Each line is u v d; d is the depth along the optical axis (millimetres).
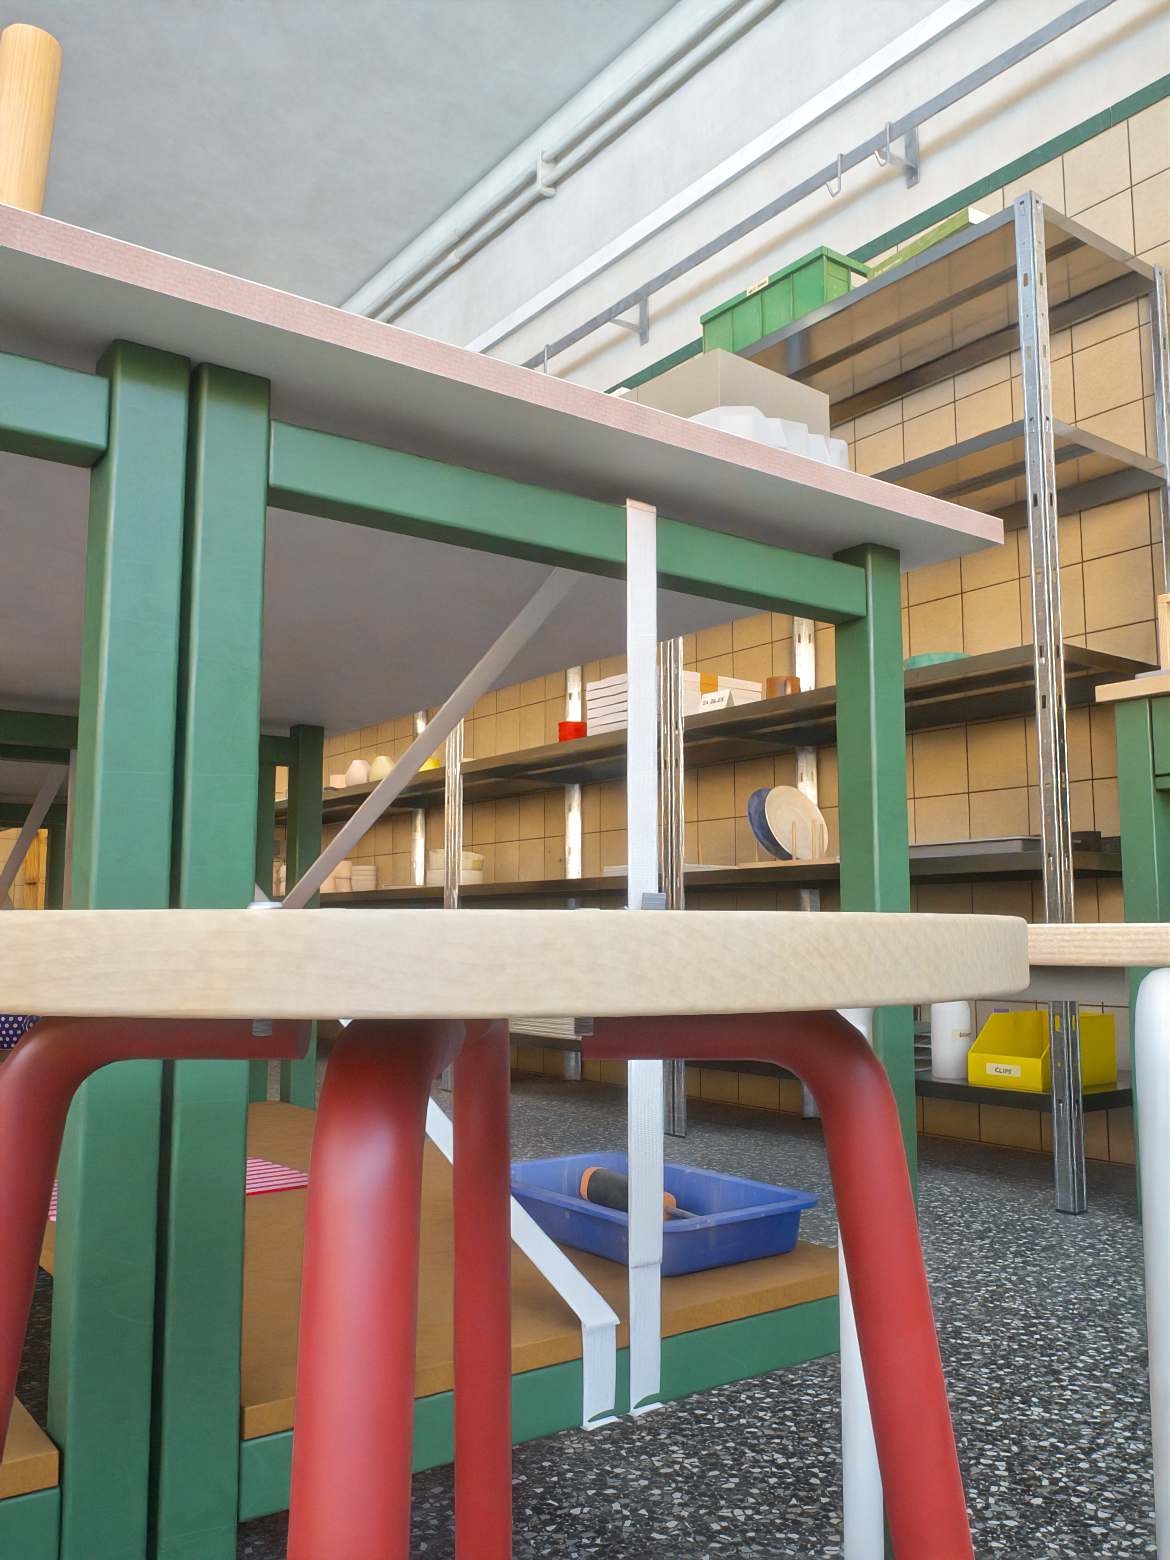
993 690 2511
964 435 2889
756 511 916
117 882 623
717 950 220
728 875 2757
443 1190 1181
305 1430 224
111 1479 595
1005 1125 2679
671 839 2918
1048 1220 2006
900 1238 345
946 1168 2452
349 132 4504
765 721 2975
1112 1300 1568
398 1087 244
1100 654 2243
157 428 656
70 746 1663
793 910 3221
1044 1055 2143
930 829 2891
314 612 1206
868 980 237
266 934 207
